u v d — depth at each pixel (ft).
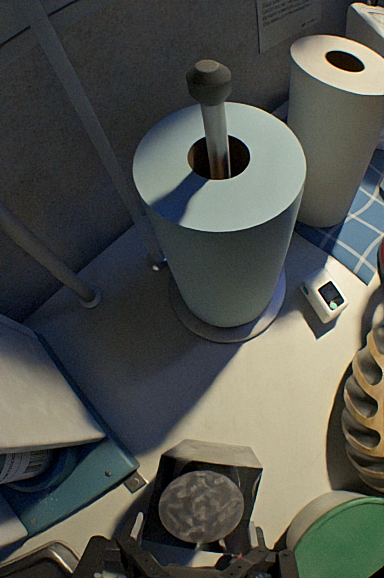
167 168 0.711
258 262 0.754
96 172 1.324
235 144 0.724
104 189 1.421
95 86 1.033
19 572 0.985
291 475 0.992
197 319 1.317
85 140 1.175
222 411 1.171
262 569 0.484
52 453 1.047
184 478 0.685
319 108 0.836
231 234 0.620
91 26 0.851
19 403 0.786
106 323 1.436
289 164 0.643
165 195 0.682
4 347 0.983
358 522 0.641
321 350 1.163
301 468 0.993
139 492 1.103
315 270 1.298
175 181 0.691
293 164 0.640
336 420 1.032
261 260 0.751
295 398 1.117
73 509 1.039
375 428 0.799
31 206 1.221
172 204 0.669
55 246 1.459
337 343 1.154
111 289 1.497
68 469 1.057
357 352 1.061
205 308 1.095
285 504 0.945
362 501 0.668
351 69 0.825
